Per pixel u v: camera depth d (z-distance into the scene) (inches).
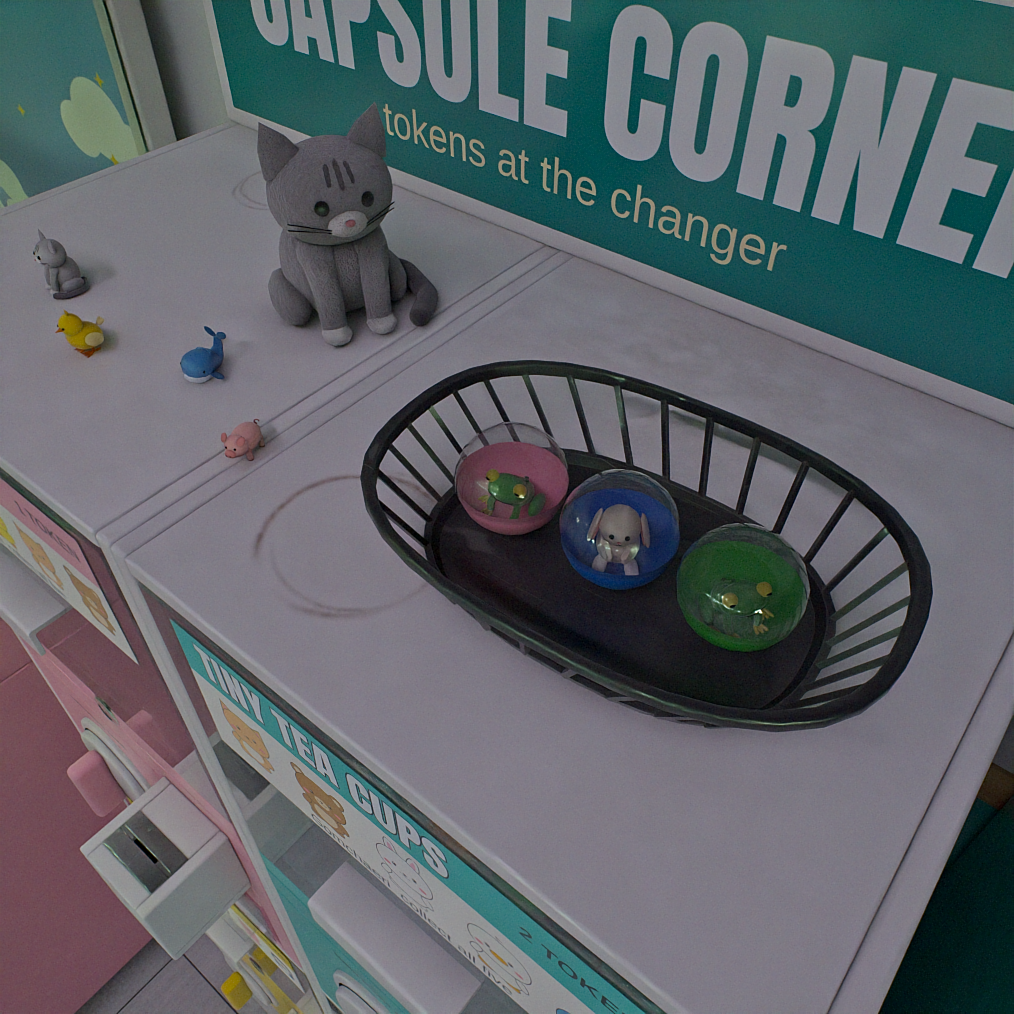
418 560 12.95
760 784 12.34
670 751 12.70
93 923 55.23
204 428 17.83
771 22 16.40
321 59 24.54
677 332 20.30
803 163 17.48
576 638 14.01
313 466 17.02
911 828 11.90
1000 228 15.85
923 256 17.00
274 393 18.65
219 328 20.38
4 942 49.49
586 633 14.08
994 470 16.98
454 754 12.66
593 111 19.89
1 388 18.75
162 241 23.28
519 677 13.60
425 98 22.89
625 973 10.81
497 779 12.39
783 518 15.19
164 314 20.79
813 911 11.12
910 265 17.25
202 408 18.28
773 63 16.78
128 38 32.50
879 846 11.72
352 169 17.68
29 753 44.56
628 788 12.30
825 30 15.88
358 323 20.54
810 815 12.02
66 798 48.18
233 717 16.61
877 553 15.44
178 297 21.32
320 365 19.36
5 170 46.81
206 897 26.22
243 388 18.77
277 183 17.69
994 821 27.01
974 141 15.35
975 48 14.58
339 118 25.41
